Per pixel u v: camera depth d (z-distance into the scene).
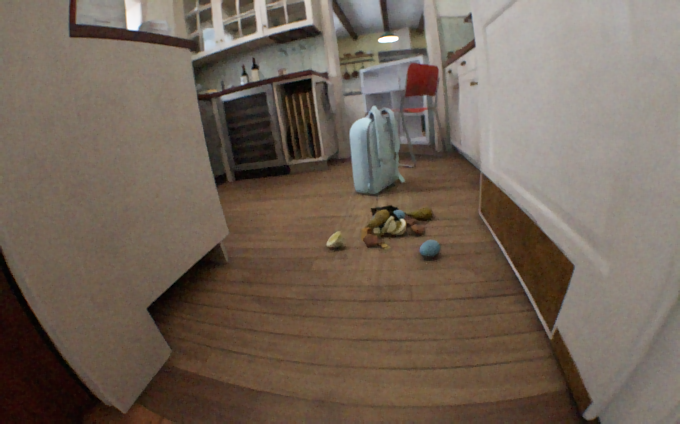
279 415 0.444
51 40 0.270
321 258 1.027
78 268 0.379
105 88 0.508
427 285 0.791
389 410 0.437
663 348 0.186
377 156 1.575
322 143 2.362
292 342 0.639
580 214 0.407
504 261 0.832
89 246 0.412
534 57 0.500
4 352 0.214
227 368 0.562
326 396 0.484
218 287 0.900
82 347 0.350
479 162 1.662
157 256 0.708
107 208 0.542
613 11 0.209
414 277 0.839
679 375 0.140
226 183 2.590
